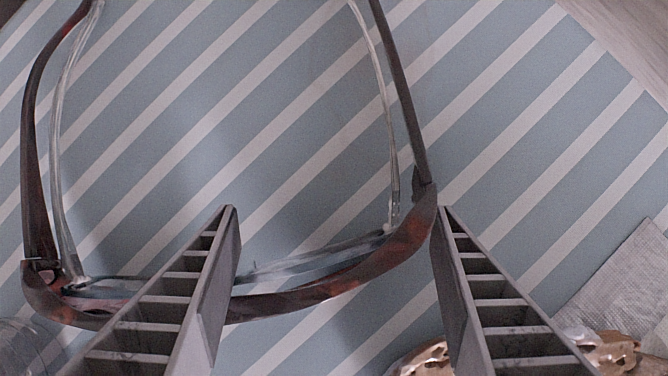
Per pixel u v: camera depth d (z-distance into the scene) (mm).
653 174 174
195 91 202
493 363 102
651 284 170
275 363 186
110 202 202
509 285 125
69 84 211
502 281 126
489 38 188
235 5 204
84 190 205
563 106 182
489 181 183
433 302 181
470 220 182
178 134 201
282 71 198
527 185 181
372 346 182
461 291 123
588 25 303
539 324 114
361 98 192
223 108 200
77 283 178
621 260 172
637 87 180
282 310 144
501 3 189
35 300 159
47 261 173
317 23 198
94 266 201
